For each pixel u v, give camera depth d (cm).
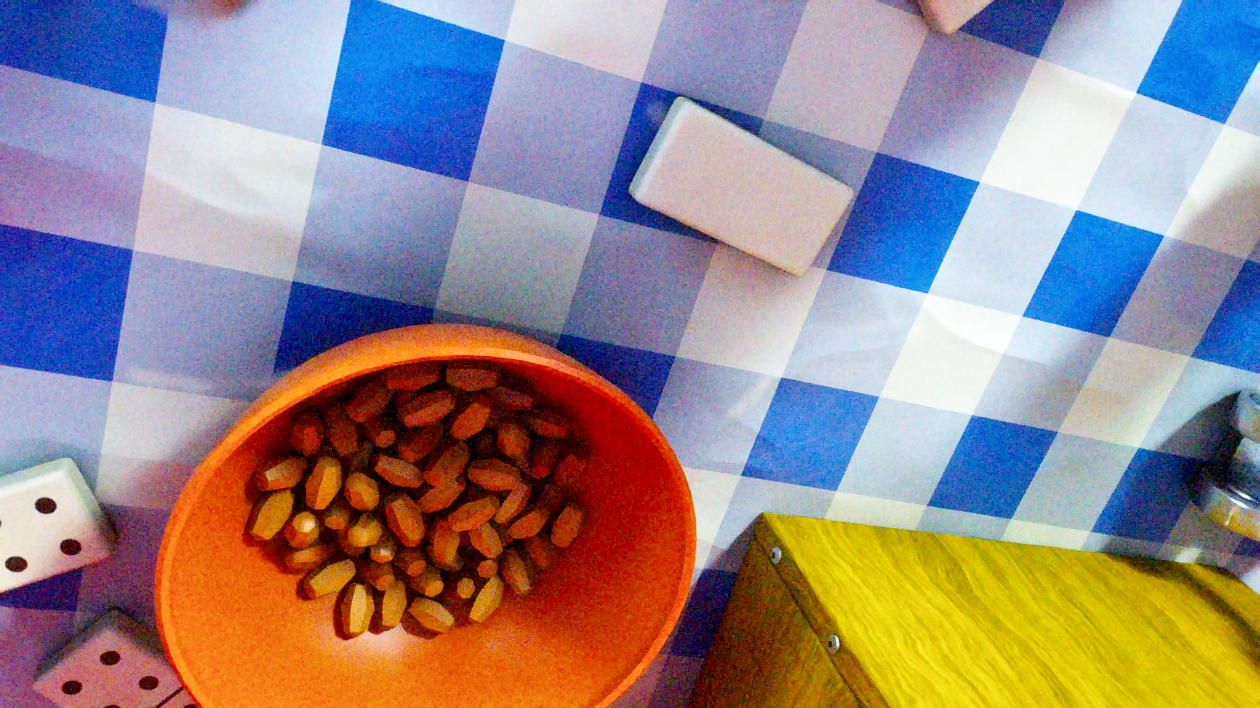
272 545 22.5
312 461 22.0
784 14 21.4
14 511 20.8
